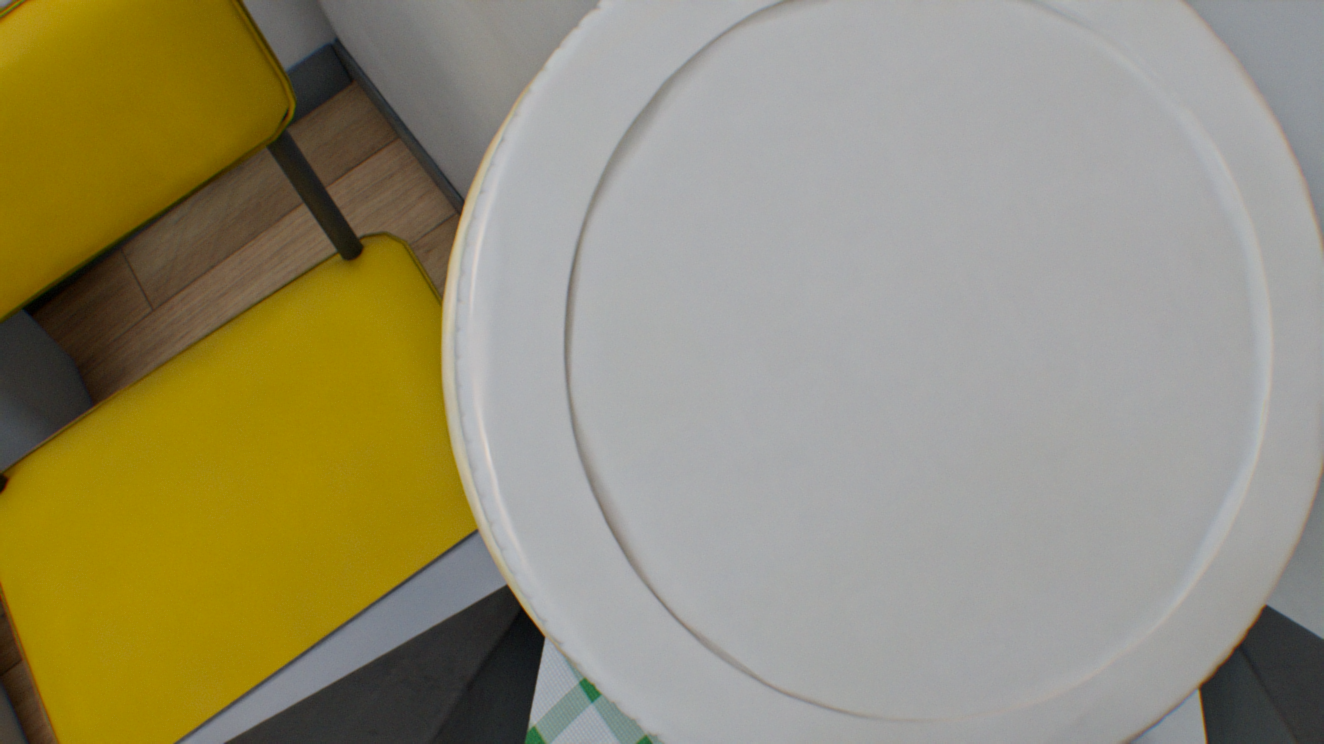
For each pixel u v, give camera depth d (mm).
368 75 1511
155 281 1561
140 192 778
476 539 561
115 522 889
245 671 832
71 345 1545
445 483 865
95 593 871
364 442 885
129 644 853
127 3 685
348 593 841
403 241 977
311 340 927
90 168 743
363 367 910
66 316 1565
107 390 1508
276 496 880
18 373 1261
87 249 790
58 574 884
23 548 901
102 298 1566
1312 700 97
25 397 1243
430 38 919
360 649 549
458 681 113
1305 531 264
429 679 113
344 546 856
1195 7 195
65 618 870
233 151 801
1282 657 106
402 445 881
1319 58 175
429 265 1499
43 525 904
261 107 793
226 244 1564
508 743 123
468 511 854
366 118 1605
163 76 731
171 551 875
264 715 543
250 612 849
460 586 553
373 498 866
